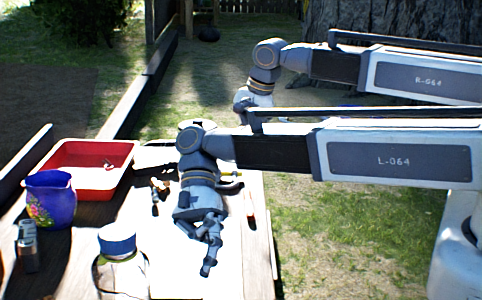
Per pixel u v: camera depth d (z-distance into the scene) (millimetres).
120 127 3634
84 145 1554
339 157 804
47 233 1160
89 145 1553
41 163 1397
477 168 697
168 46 6050
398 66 1032
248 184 1400
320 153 821
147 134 4013
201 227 908
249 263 1069
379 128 783
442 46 1015
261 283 1010
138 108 4318
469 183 709
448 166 716
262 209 1277
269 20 9145
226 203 1301
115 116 3807
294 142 850
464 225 764
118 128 3591
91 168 1469
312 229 2764
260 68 1197
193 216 929
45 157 1433
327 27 5134
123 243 765
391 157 757
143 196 1328
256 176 1447
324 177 832
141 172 1427
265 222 1220
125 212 1252
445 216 806
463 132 702
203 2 8740
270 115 892
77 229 1178
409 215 2938
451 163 712
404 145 740
